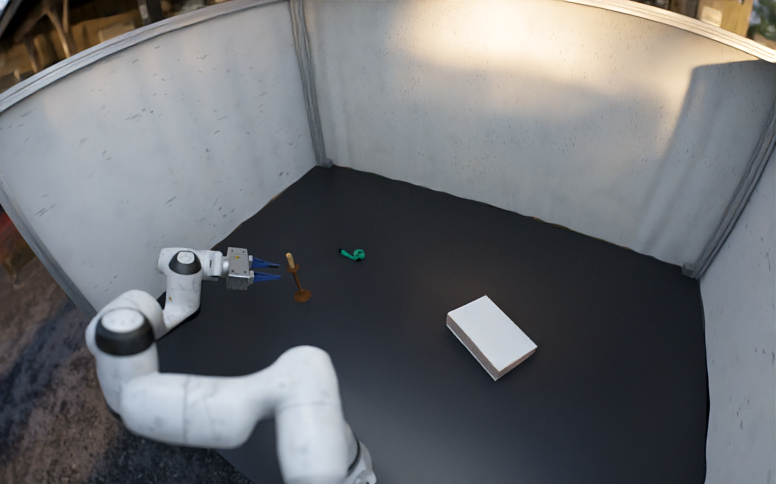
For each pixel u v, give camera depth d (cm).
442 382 91.3
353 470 65.8
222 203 135.7
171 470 148.1
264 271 126.2
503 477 70.8
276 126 147.5
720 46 64.5
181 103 104.1
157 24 81.2
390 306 111.6
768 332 56.3
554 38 93.0
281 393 50.8
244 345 103.0
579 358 91.9
